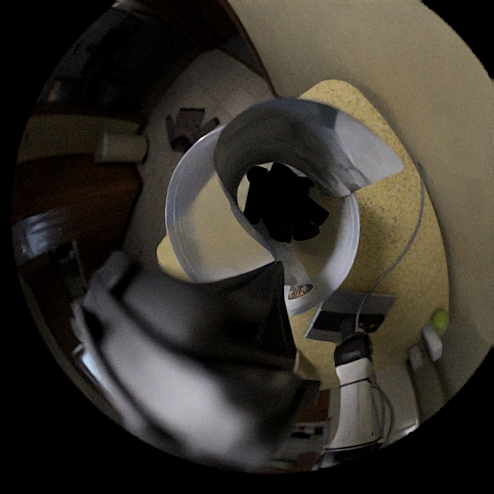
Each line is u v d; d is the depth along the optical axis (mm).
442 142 131
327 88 244
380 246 282
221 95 1007
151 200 1387
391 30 56
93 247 1080
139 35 996
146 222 1478
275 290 93
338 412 470
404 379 398
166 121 1162
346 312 321
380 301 294
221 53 913
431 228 239
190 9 342
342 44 157
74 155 605
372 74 173
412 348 287
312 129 75
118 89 1316
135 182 1271
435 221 234
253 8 165
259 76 912
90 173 776
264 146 138
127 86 1154
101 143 721
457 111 65
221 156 83
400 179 246
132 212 1536
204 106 1057
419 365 190
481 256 94
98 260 1304
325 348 372
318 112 58
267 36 289
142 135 1280
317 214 189
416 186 237
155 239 1485
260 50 420
